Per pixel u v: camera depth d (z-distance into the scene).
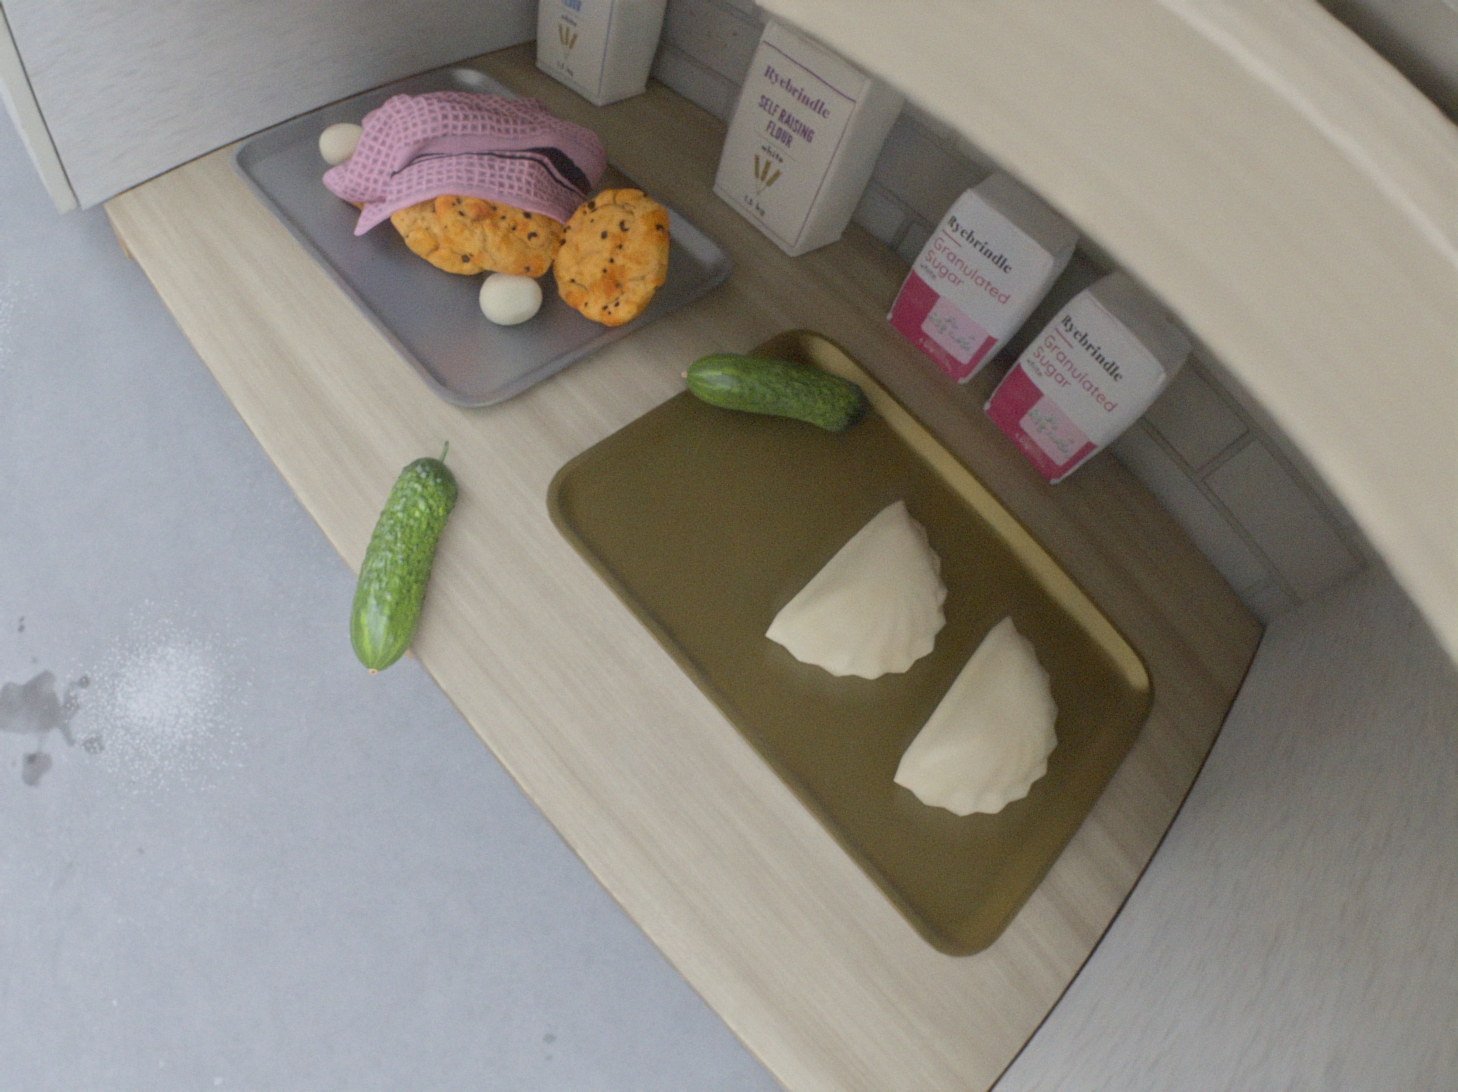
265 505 0.579
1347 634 0.382
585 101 0.676
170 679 0.510
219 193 0.568
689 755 0.414
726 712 0.408
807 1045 0.351
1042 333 0.475
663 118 0.677
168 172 0.587
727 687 0.431
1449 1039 0.130
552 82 0.687
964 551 0.493
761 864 0.392
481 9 0.648
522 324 0.531
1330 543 0.438
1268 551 0.491
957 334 0.530
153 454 0.586
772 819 0.403
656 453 0.495
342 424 0.480
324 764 0.501
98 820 0.460
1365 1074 0.153
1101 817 0.422
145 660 0.513
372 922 0.460
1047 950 0.382
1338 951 0.211
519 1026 0.442
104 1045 0.395
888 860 0.397
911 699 0.441
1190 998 0.275
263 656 0.527
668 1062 0.441
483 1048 0.433
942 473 0.515
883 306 0.593
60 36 0.412
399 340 0.493
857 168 0.531
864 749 0.424
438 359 0.509
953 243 0.487
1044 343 0.473
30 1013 0.394
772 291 0.581
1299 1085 0.176
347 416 0.483
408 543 0.411
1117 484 0.546
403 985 0.445
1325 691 0.365
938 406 0.551
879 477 0.510
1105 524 0.526
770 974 0.366
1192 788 0.451
